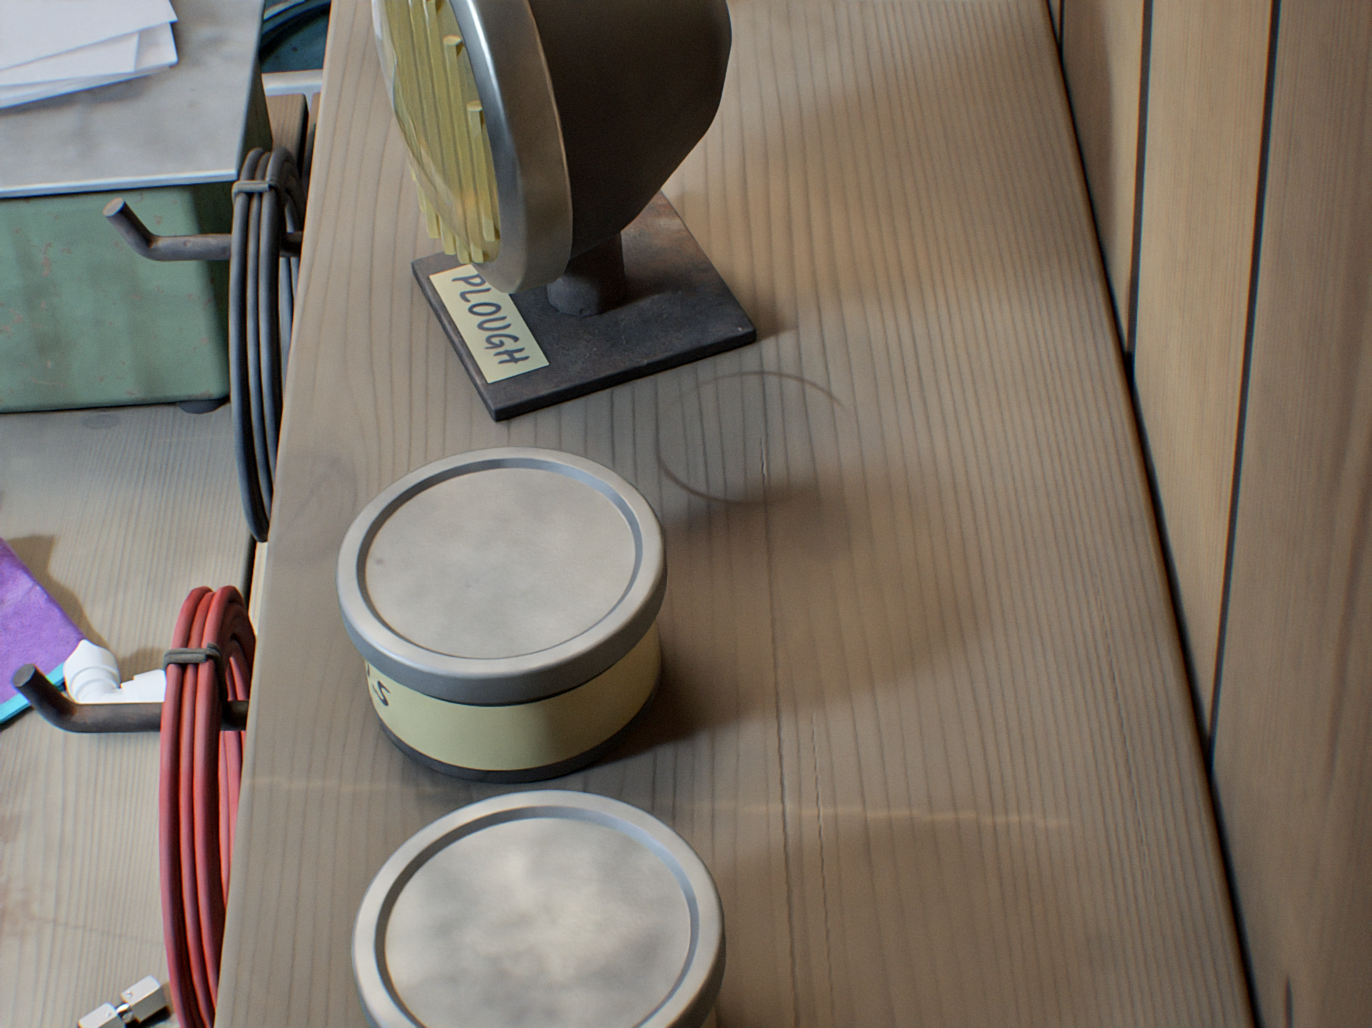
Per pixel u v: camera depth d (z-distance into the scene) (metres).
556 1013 0.582
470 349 0.786
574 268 0.782
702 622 0.713
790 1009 0.626
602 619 0.660
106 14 1.441
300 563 0.739
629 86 0.707
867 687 0.693
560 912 0.601
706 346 0.782
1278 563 0.571
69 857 1.270
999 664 0.695
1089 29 0.811
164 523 1.423
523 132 0.695
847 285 0.802
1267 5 0.546
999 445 0.750
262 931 0.653
